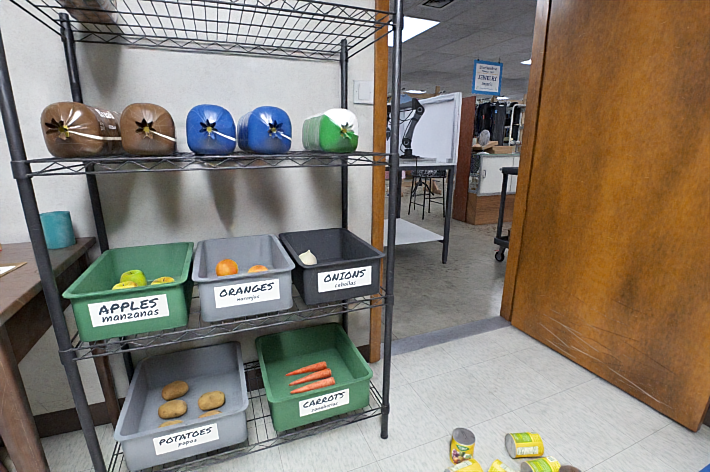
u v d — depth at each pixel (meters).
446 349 1.783
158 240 1.200
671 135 1.204
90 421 0.844
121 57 1.030
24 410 0.679
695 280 1.183
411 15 3.749
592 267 1.527
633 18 1.267
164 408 1.102
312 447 1.200
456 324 2.032
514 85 8.182
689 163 1.165
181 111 1.128
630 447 1.179
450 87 8.653
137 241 1.176
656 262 1.292
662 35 1.190
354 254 1.281
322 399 1.110
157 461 0.952
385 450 1.189
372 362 1.674
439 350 1.775
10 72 0.940
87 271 0.918
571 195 1.585
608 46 1.362
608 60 1.369
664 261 1.267
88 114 0.758
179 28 1.067
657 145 1.248
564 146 1.590
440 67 6.359
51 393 1.188
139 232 1.171
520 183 1.892
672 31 1.162
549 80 1.620
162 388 1.264
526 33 4.288
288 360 1.442
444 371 1.610
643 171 1.301
